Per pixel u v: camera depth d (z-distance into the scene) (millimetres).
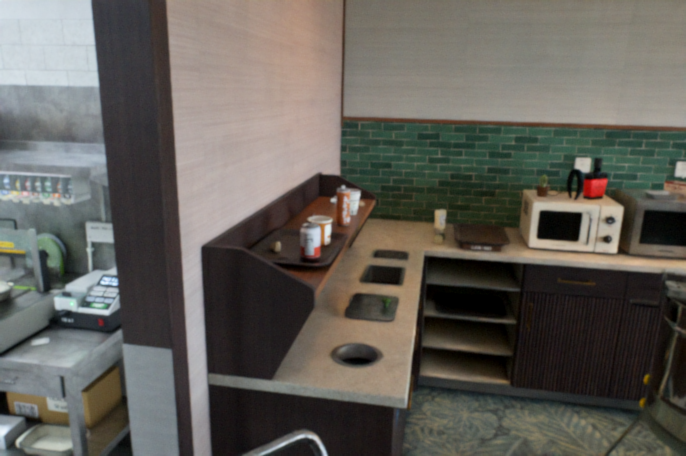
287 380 1538
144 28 1125
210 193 1509
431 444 2662
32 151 2254
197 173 1419
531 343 2930
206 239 1503
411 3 3156
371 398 1485
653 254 2779
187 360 1403
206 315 1519
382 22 3212
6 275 2328
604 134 3135
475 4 3095
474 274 3104
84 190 1978
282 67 2101
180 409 1381
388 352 1717
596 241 2817
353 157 3442
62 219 2334
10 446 2104
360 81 3323
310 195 2620
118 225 1256
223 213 1612
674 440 2072
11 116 2253
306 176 2603
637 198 2760
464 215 3405
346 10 3233
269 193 2043
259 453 1170
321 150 2897
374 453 1533
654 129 3076
